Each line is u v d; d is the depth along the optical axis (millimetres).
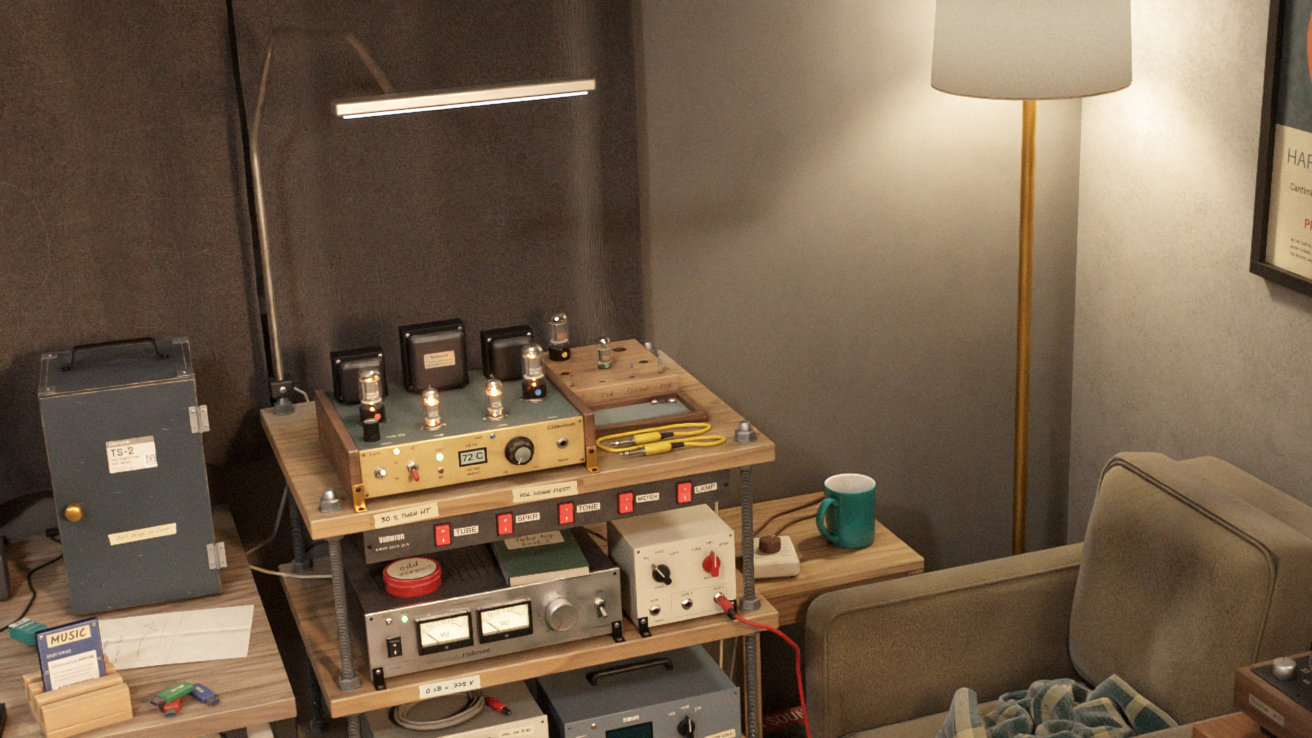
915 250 2974
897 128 2898
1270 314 2612
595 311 2760
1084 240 3051
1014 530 2990
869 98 2867
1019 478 2956
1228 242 2680
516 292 2707
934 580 2664
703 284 2864
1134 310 2940
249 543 2736
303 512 2204
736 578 2511
